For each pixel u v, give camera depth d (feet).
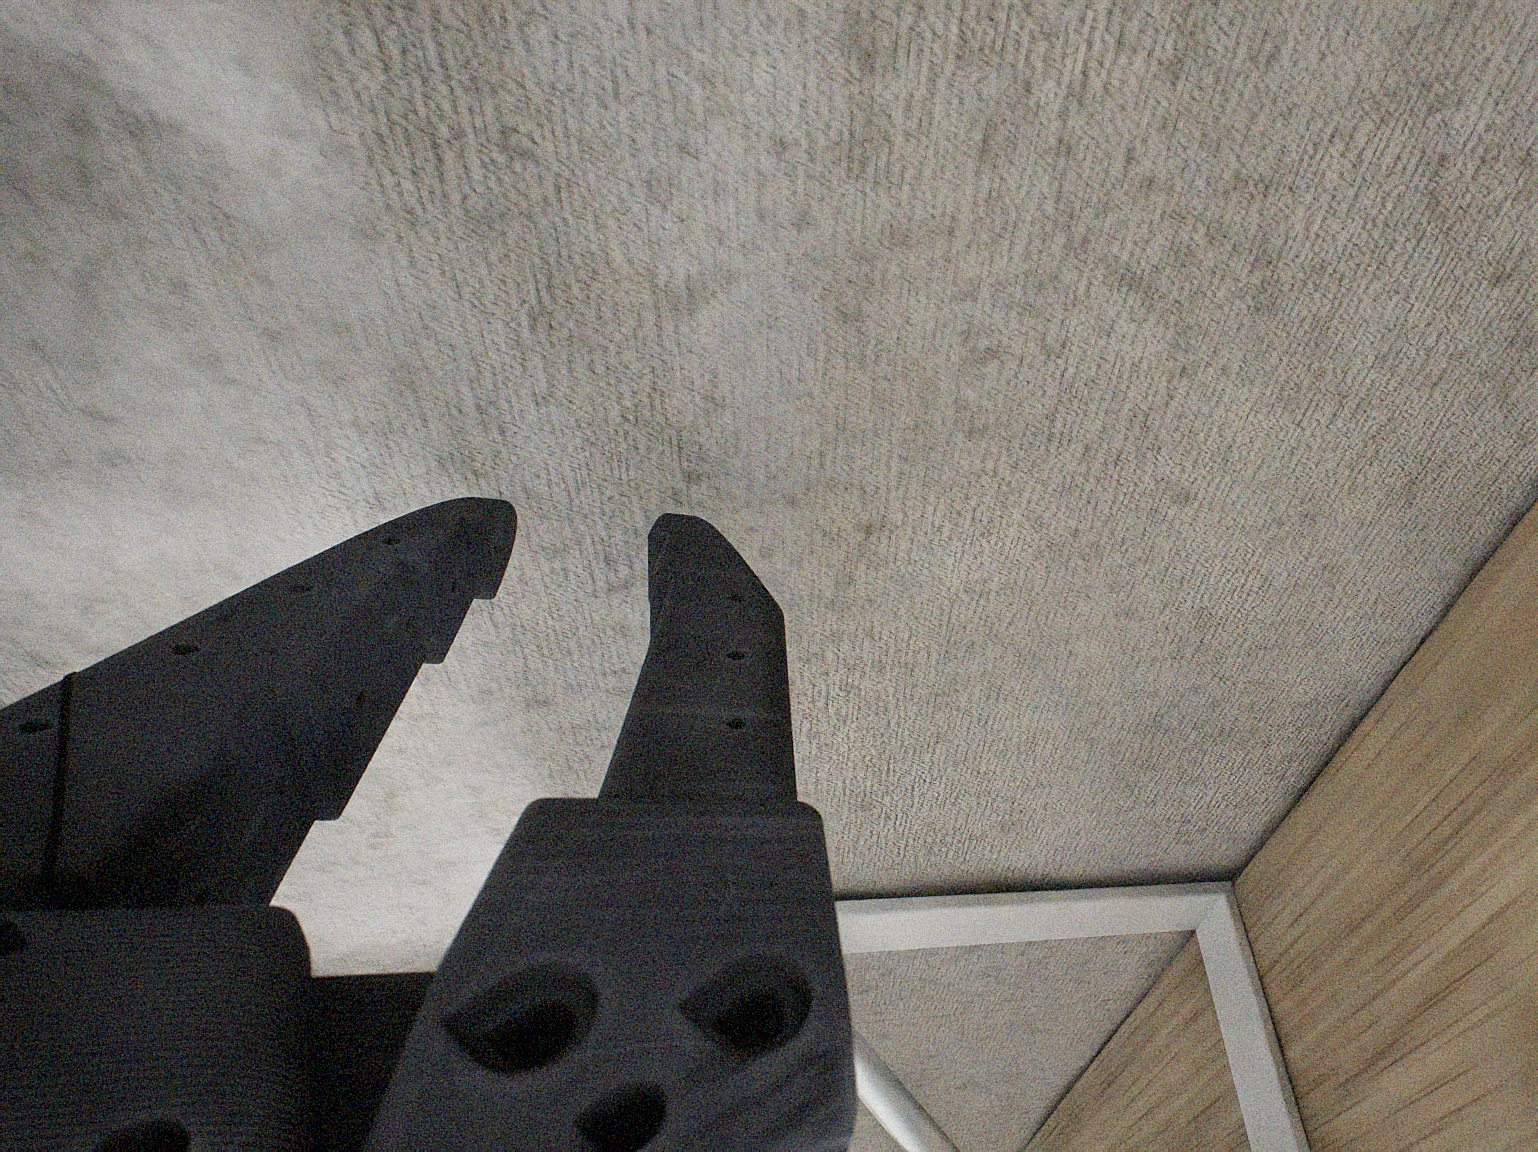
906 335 0.331
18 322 0.276
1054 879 0.693
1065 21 0.265
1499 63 0.296
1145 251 0.323
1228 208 0.317
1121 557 0.439
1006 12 0.261
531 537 0.369
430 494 0.346
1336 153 0.309
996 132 0.285
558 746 0.471
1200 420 0.385
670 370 0.325
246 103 0.246
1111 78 0.279
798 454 0.362
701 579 0.309
